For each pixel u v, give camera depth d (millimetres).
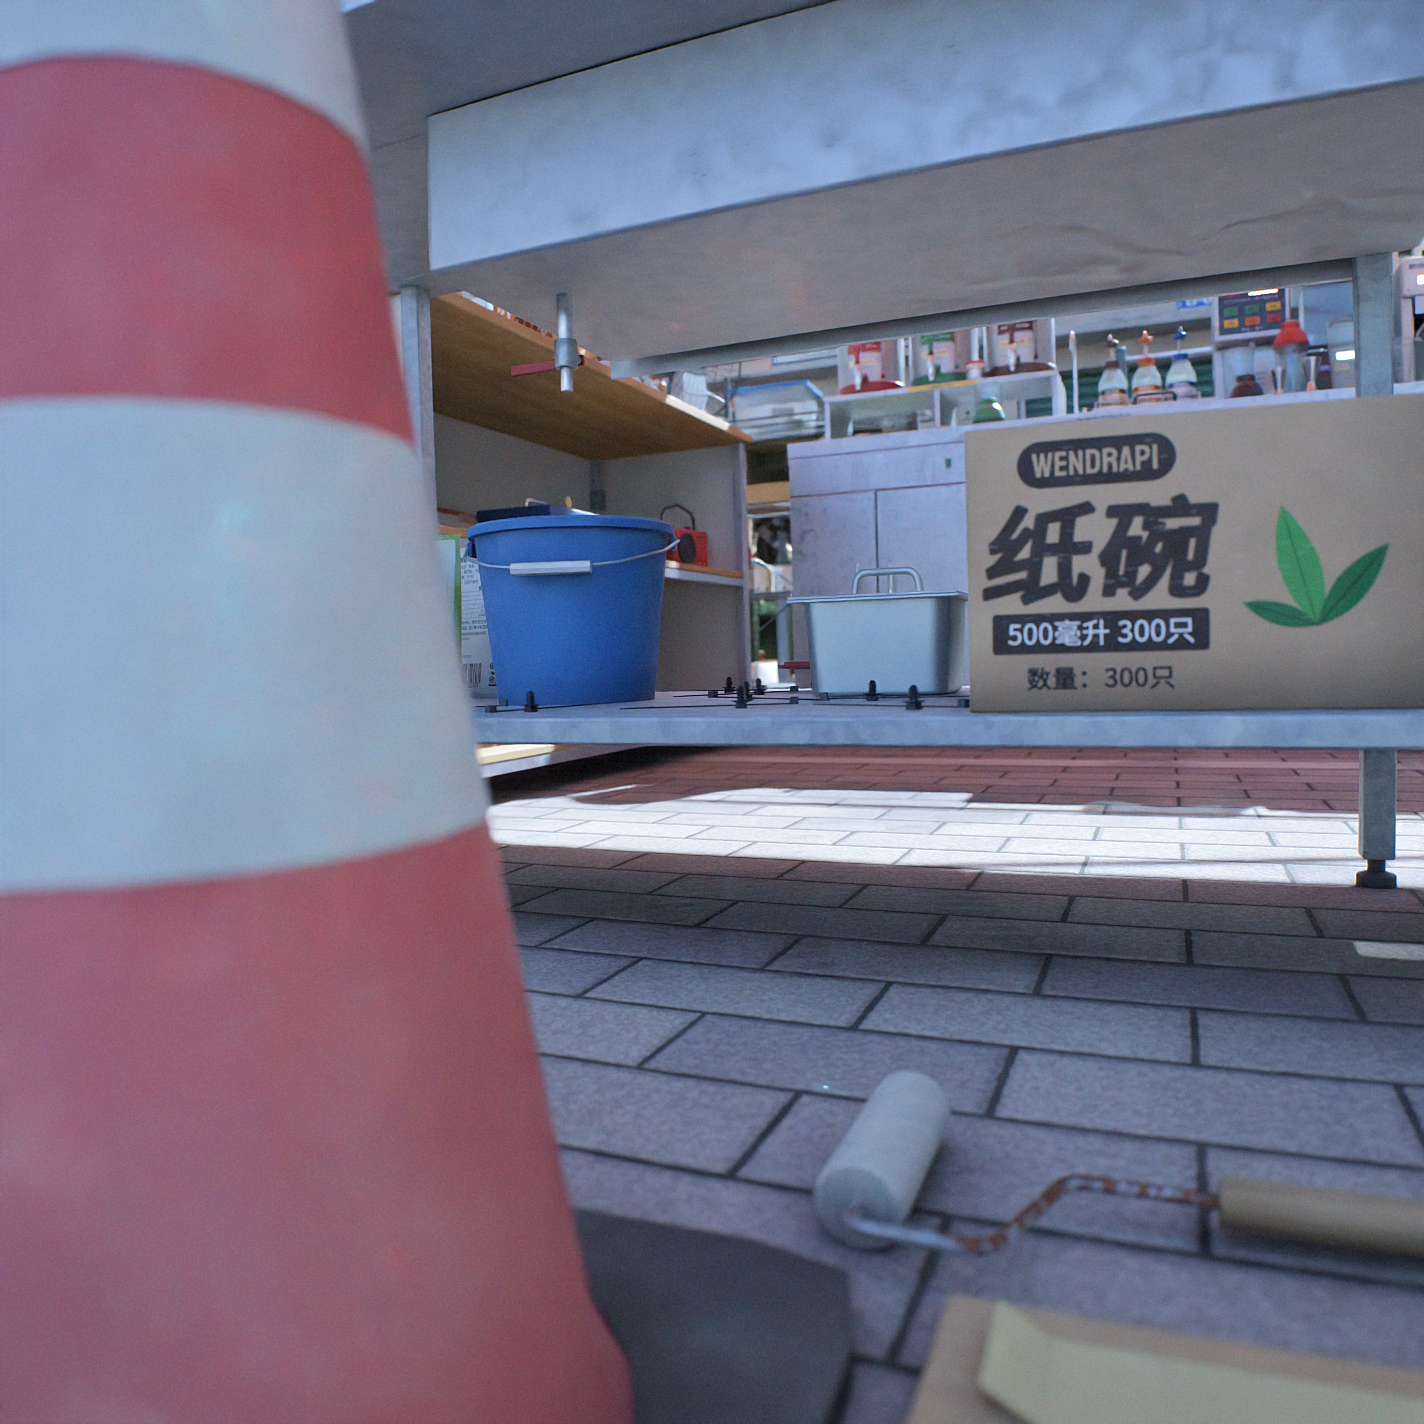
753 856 1384
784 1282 398
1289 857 1258
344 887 254
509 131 1009
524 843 1532
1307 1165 514
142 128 247
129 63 247
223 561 244
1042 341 3169
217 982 233
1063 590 718
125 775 230
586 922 1061
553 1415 285
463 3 863
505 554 1067
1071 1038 703
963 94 838
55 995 224
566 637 1063
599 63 965
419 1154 258
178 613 238
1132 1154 537
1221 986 796
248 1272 229
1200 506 684
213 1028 232
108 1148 222
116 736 230
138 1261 220
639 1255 419
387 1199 250
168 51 251
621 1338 366
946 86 843
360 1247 244
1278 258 1064
